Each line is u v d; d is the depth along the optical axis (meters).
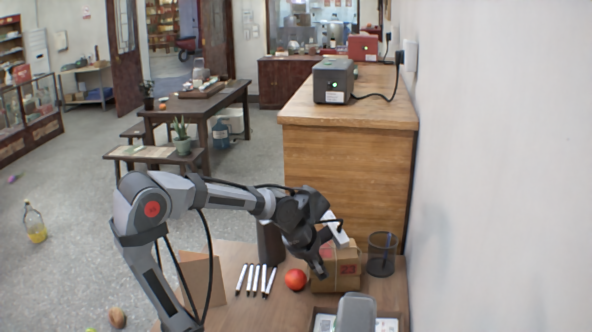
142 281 0.538
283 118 1.013
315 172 1.066
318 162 1.053
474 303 0.374
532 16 0.248
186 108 3.327
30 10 6.100
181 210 0.536
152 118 3.370
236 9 5.726
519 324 0.246
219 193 0.599
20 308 1.898
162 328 0.627
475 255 0.397
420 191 0.885
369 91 1.256
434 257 0.641
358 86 1.328
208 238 0.611
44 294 2.062
